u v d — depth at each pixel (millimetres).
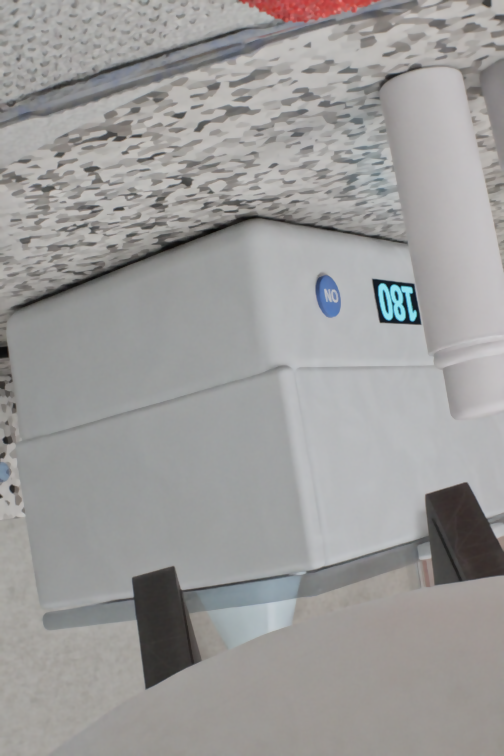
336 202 448
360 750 63
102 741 73
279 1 147
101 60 263
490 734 62
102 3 231
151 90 287
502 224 546
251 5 153
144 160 351
